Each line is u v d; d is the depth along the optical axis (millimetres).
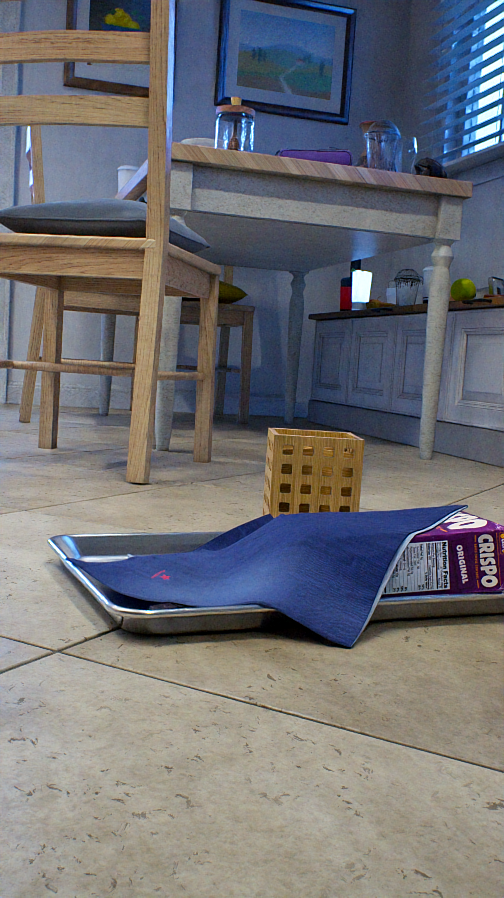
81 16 3696
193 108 3874
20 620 802
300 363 4140
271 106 3949
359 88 4072
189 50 3842
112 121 1655
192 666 712
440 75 3629
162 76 1620
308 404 3906
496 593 900
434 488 1914
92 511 1372
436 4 3864
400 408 3066
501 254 3307
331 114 4033
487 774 553
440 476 2145
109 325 3407
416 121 4008
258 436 2963
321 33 3985
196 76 3862
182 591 882
